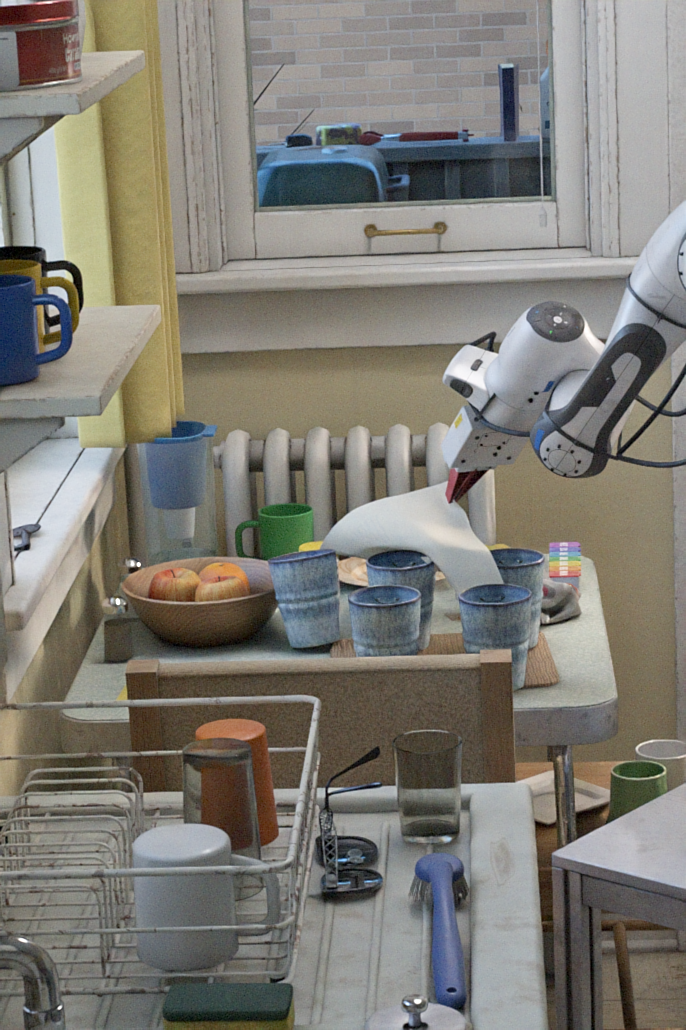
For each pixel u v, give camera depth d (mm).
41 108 2395
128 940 2207
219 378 4159
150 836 2105
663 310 3045
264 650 3524
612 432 3176
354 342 4116
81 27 2760
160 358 3691
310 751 2268
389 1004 2067
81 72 2523
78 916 2199
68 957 2177
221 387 4162
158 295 3672
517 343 3215
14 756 2442
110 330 2794
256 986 2003
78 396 2462
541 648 3462
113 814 2492
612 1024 4086
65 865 2316
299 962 2153
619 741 4277
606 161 4027
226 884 2088
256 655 3504
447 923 2140
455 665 2895
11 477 3686
